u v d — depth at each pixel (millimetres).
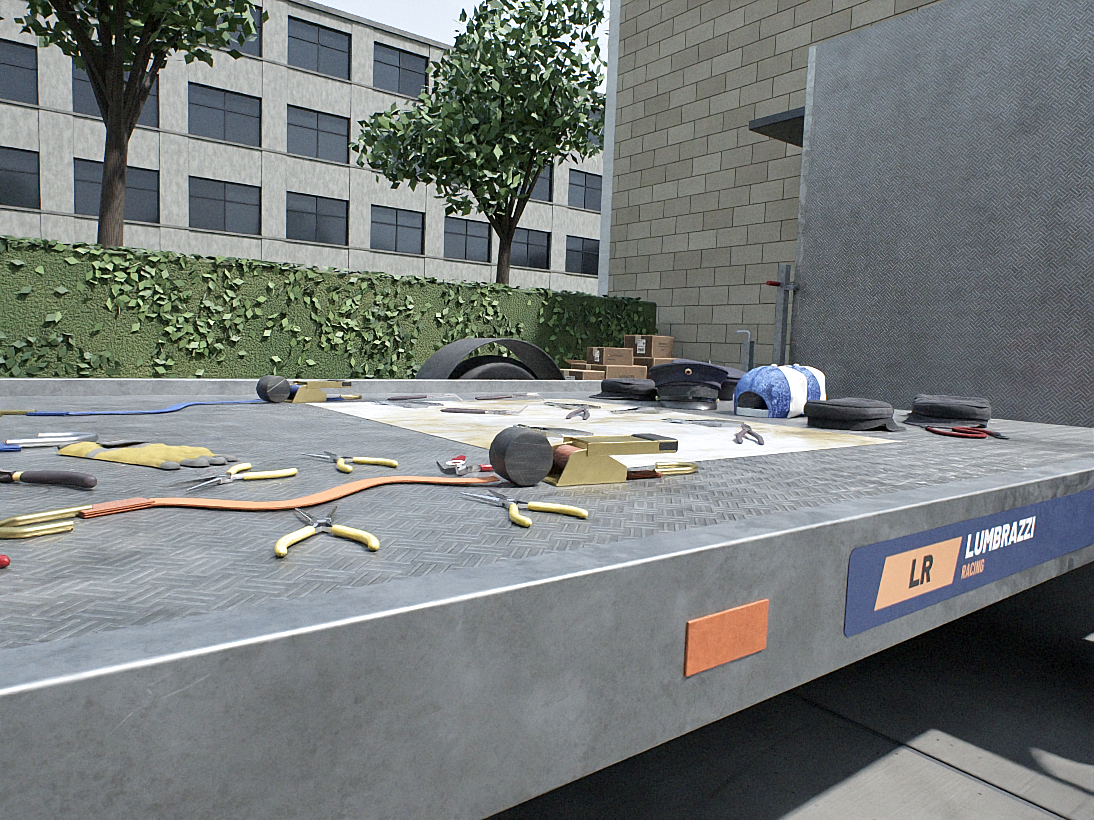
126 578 477
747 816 801
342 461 912
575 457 853
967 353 2776
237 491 753
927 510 633
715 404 2100
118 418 1328
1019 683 1161
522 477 828
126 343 4998
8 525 575
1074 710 1078
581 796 825
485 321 6705
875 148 3045
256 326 5501
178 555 530
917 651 1273
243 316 5439
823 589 545
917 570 631
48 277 4701
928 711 1057
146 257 5026
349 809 326
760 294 7375
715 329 7839
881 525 588
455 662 353
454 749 357
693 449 1205
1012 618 1457
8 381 1652
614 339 7691
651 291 8580
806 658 539
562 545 597
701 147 7938
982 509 701
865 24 6443
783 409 1866
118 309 4951
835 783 869
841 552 555
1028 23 2591
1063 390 2531
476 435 1276
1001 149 2669
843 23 6606
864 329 3100
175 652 279
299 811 312
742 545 481
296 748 309
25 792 251
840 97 3164
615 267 9061
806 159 3302
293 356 5688
